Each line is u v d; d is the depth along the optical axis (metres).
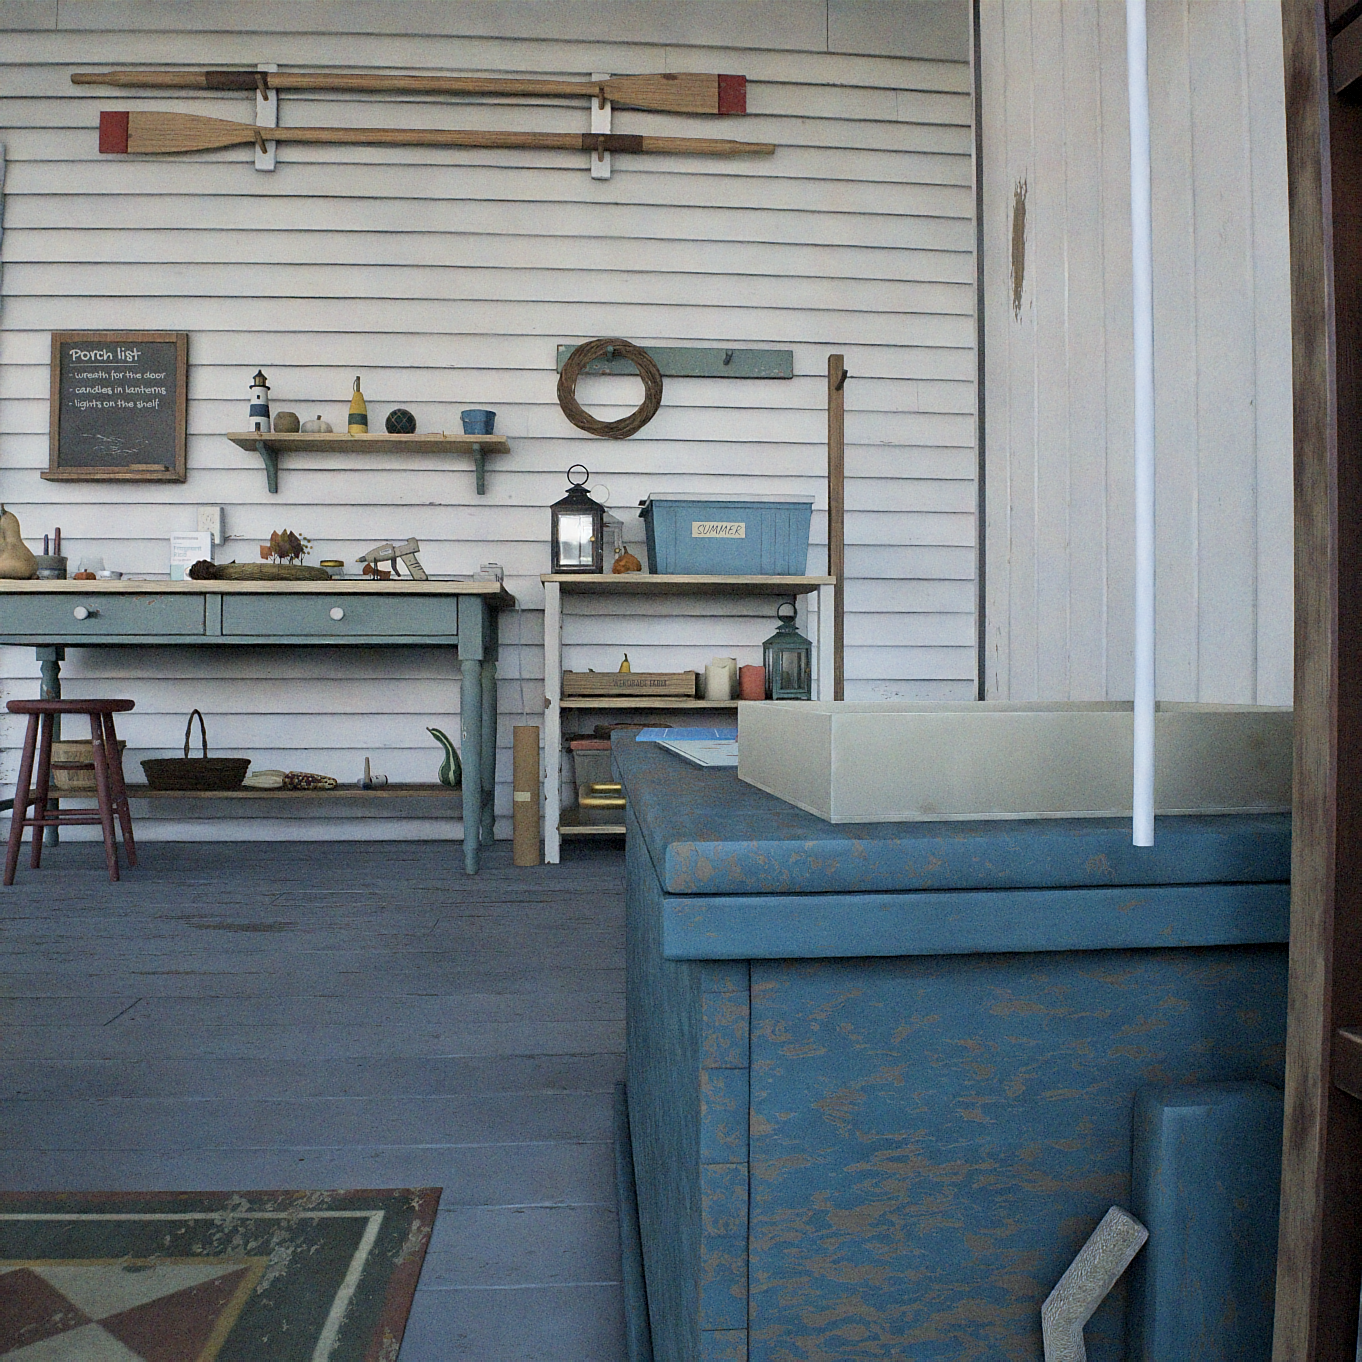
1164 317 1.028
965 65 3.588
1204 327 0.959
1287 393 0.843
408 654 3.456
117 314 3.367
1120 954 0.439
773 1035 0.427
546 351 3.479
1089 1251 0.424
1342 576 0.348
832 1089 0.430
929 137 3.575
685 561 3.133
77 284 3.354
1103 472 1.158
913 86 3.561
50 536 3.351
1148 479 0.386
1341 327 0.347
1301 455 0.363
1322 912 0.352
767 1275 0.428
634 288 3.500
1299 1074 0.362
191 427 3.385
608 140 3.398
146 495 3.376
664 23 3.487
